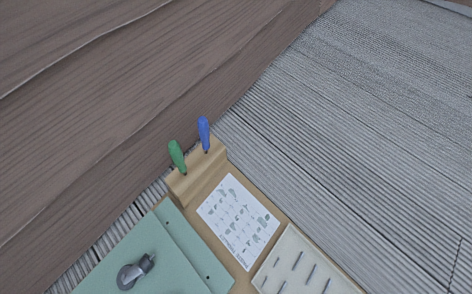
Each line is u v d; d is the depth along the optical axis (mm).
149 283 510
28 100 350
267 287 540
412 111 821
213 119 779
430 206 636
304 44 1041
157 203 659
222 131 797
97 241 616
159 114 588
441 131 773
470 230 600
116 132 492
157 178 706
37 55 321
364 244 591
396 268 562
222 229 616
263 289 538
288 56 1000
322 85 898
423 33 1060
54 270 537
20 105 345
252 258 576
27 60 315
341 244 592
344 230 614
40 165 401
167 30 484
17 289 484
